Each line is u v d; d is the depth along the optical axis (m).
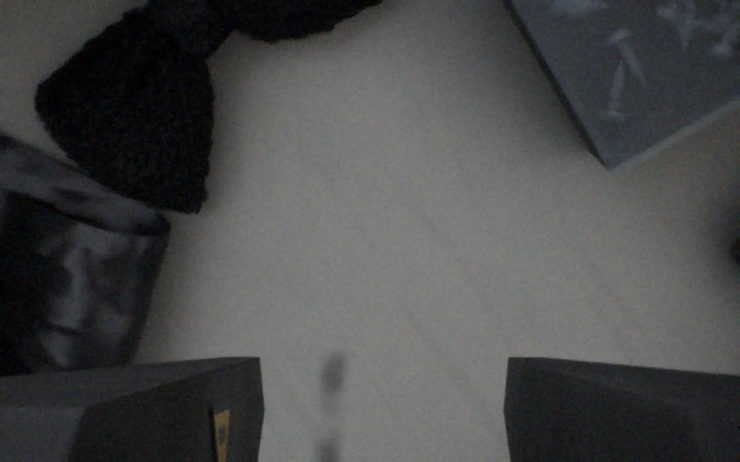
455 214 0.325
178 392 0.091
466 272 0.329
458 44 0.313
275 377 0.346
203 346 0.346
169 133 0.310
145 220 0.335
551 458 0.110
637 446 0.073
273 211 0.332
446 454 0.345
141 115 0.309
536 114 0.315
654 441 0.068
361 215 0.329
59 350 0.321
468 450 0.343
